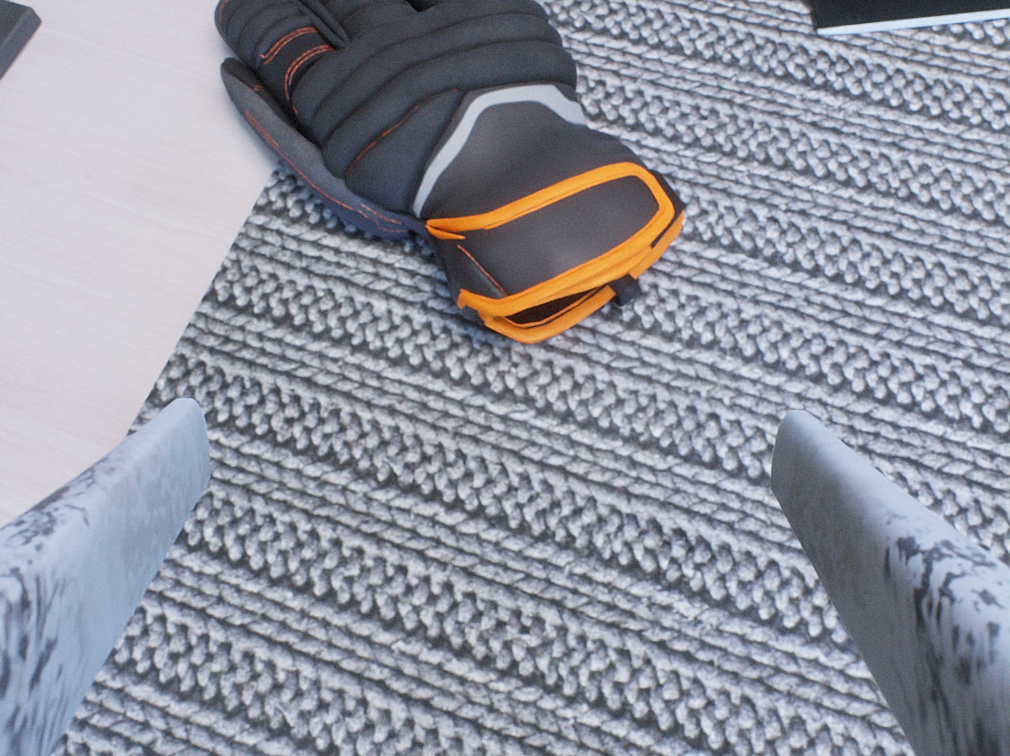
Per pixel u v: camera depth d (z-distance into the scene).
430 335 0.392
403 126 0.372
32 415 0.386
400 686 0.335
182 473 0.093
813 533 0.090
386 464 0.369
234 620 0.347
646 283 0.397
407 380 0.384
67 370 0.394
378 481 0.367
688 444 0.367
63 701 0.068
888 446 0.363
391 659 0.339
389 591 0.349
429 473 0.367
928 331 0.382
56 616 0.066
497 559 0.352
